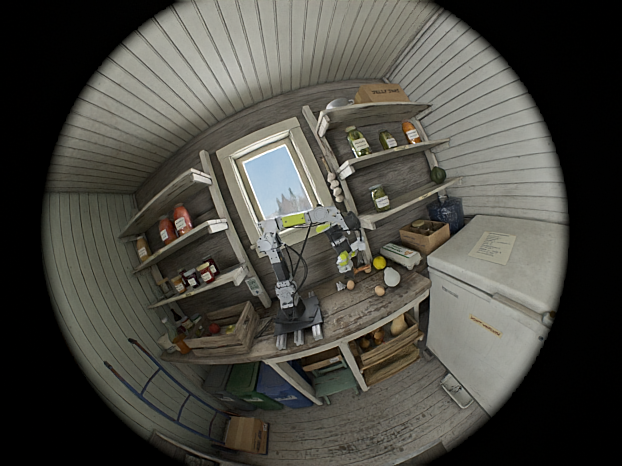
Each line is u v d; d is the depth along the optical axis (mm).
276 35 307
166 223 633
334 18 231
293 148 939
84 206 278
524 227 217
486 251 348
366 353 611
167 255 846
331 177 802
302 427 494
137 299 600
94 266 321
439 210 734
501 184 382
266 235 588
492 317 215
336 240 578
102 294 324
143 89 217
